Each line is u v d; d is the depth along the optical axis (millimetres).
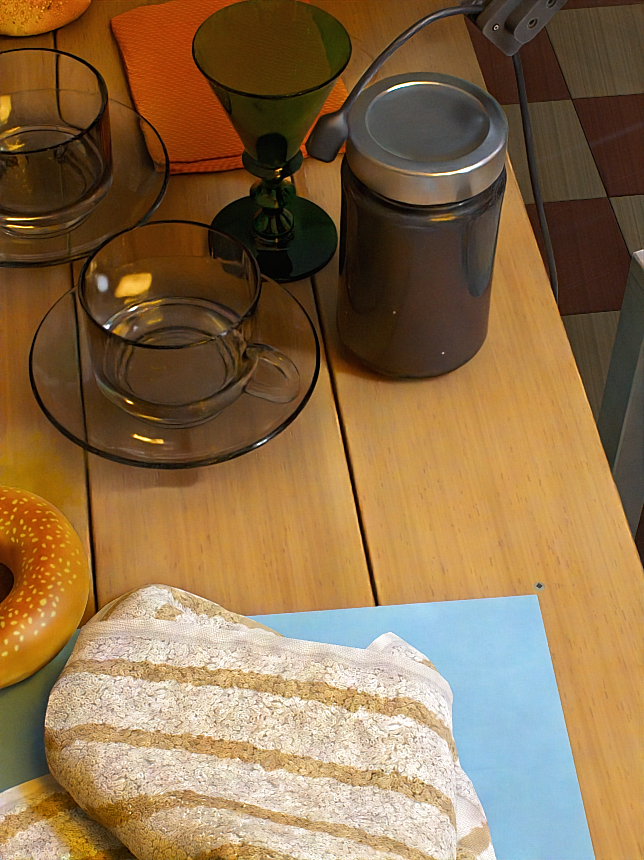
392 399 853
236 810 637
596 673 752
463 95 788
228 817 630
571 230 2223
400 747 671
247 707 686
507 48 788
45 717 732
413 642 760
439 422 844
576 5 2535
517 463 828
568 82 2418
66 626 734
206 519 803
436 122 776
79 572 747
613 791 715
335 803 651
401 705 684
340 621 767
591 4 2537
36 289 898
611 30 2497
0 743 724
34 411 844
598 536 800
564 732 732
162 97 992
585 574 786
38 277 904
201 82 1002
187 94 995
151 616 726
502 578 784
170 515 804
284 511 807
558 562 790
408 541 797
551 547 796
